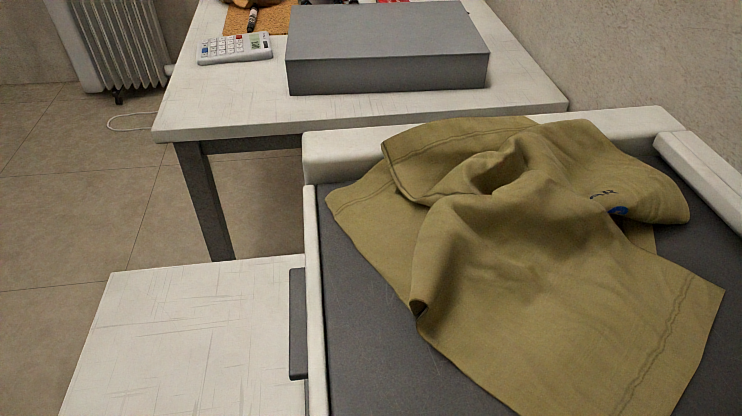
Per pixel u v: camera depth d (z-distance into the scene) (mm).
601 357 299
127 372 506
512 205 338
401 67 854
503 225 346
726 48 542
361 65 845
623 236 364
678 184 431
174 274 603
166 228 1741
